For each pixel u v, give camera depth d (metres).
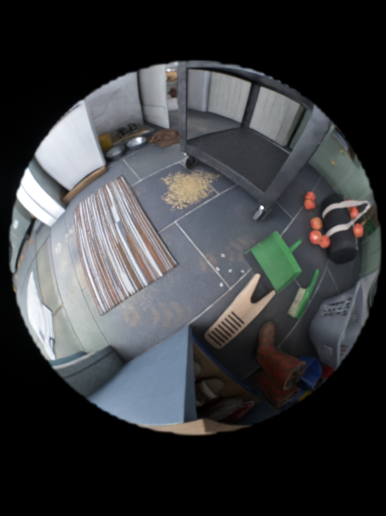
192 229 0.573
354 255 0.359
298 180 0.781
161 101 0.664
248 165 0.481
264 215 0.541
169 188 0.654
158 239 0.545
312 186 0.786
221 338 0.404
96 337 0.384
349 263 0.550
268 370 0.252
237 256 0.539
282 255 0.545
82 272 0.480
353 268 0.536
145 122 1.095
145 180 0.675
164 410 0.062
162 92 0.550
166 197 0.630
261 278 0.506
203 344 0.414
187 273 0.508
